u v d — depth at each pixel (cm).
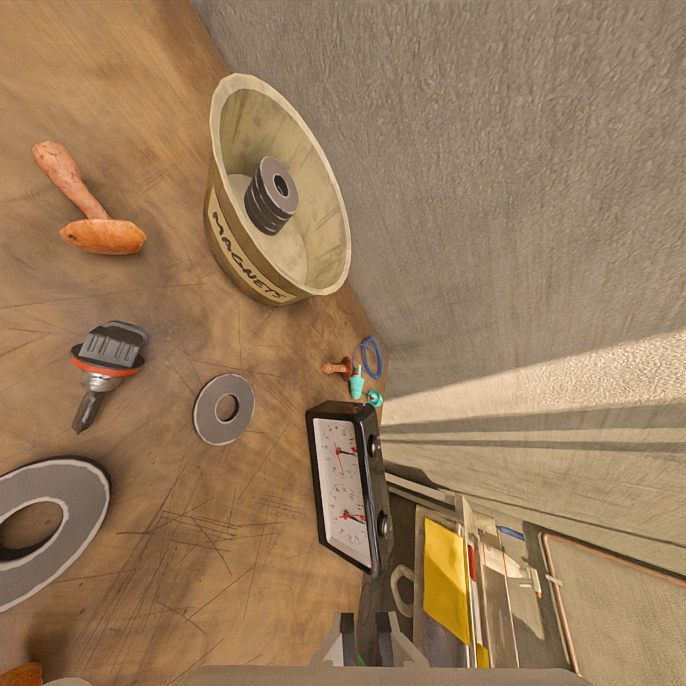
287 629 19.4
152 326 14.6
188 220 17.6
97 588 11.1
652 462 42.7
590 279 24.7
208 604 14.9
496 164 20.9
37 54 12.2
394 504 161.0
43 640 9.7
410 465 126.3
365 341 39.9
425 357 47.1
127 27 16.1
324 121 23.9
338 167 26.6
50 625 9.9
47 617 9.8
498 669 7.8
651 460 42.4
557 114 17.4
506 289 29.3
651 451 40.6
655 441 38.4
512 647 94.9
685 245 19.9
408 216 27.5
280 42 20.7
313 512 24.1
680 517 52.9
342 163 26.1
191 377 16.1
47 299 11.2
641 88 15.2
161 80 17.5
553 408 42.7
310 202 26.1
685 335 25.0
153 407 14.0
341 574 26.3
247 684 8.1
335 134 24.3
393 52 18.5
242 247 15.0
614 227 20.8
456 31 16.5
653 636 77.9
